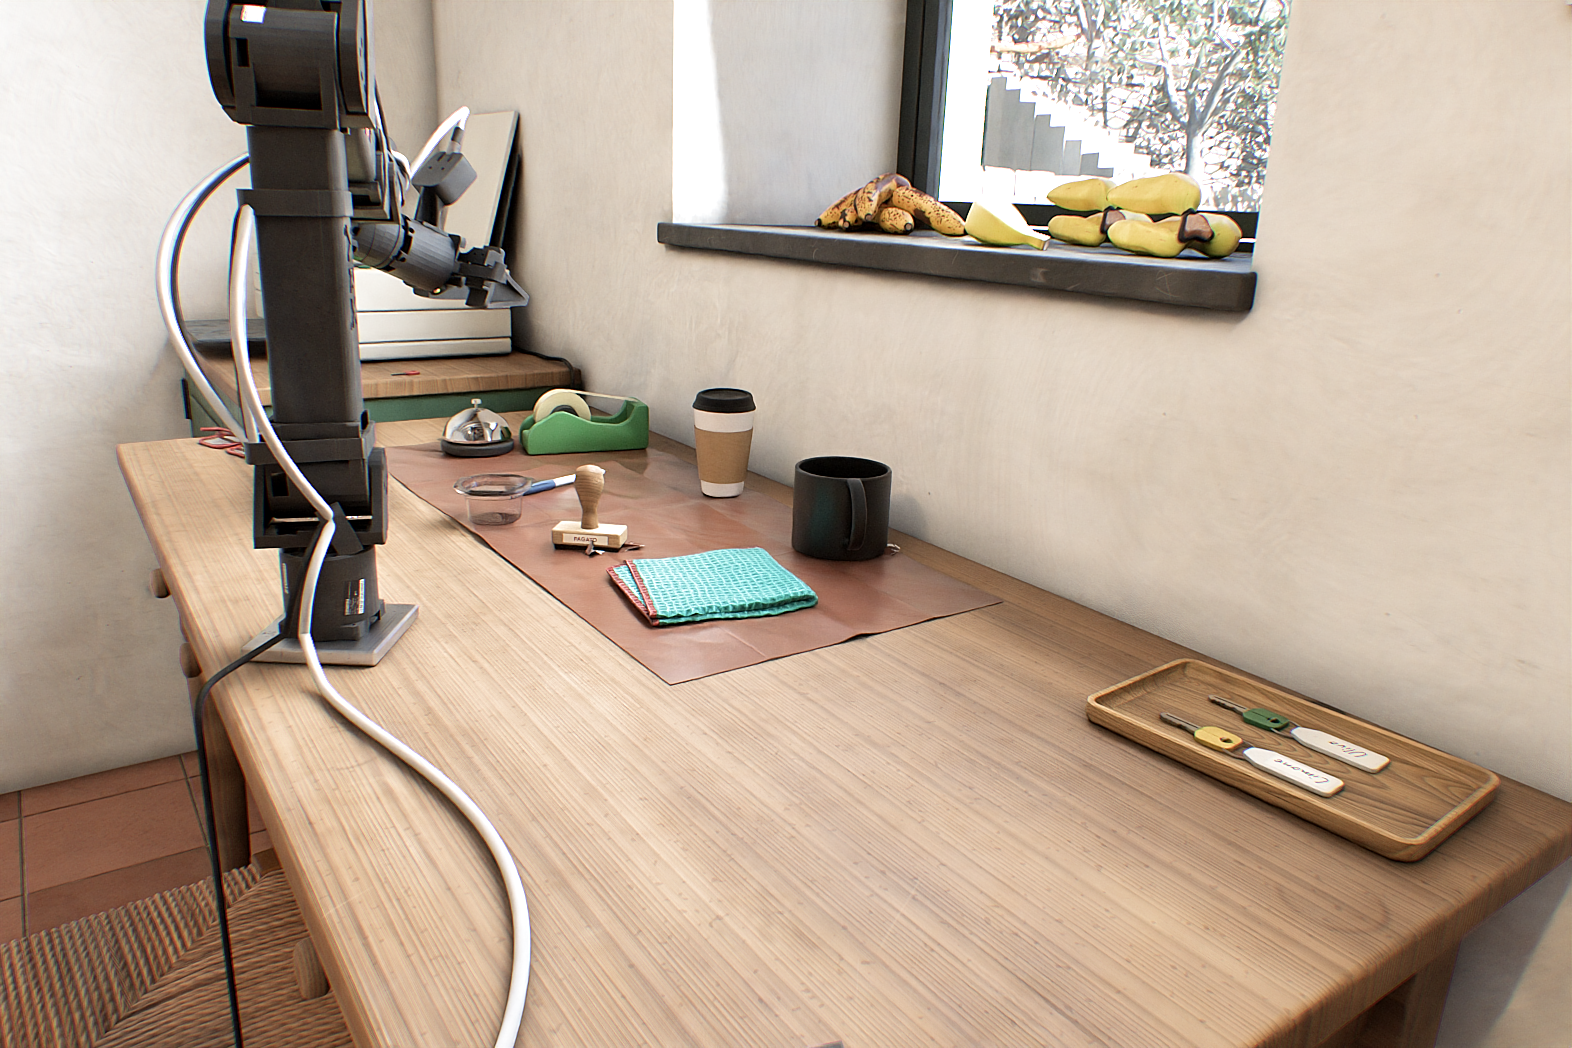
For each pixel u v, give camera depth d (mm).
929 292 1007
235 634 760
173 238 1841
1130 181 947
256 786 588
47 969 838
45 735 1920
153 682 2001
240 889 945
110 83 1739
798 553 975
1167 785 609
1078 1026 427
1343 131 679
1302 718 687
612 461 1270
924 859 532
